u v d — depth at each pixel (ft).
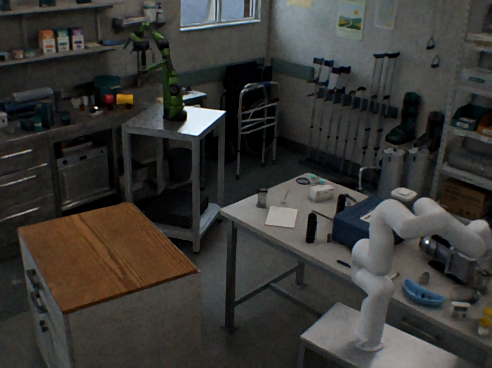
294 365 9.767
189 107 13.512
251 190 16.341
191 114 13.008
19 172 11.759
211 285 11.911
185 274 7.856
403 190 9.379
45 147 12.023
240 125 16.246
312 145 18.851
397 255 8.368
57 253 8.152
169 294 7.831
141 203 15.315
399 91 15.891
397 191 9.412
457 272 7.695
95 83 13.866
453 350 7.028
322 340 6.899
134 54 15.181
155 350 8.096
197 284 8.062
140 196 14.618
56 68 13.634
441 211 5.895
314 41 17.541
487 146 14.466
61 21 13.304
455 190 14.178
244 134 17.921
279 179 17.136
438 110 15.188
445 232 6.256
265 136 18.807
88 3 12.838
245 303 11.376
